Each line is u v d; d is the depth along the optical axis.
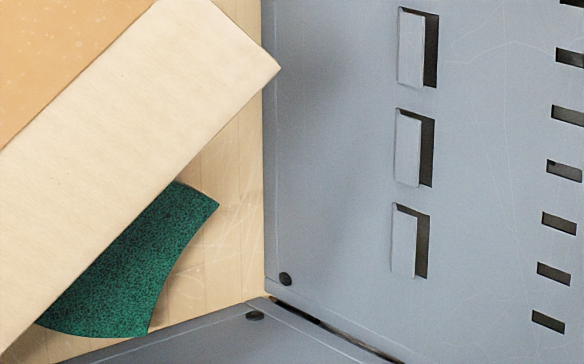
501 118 0.465
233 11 0.558
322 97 0.545
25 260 0.379
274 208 0.591
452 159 0.491
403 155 0.504
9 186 0.368
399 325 0.539
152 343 0.566
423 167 0.625
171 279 0.578
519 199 0.467
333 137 0.545
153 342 0.566
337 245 0.560
